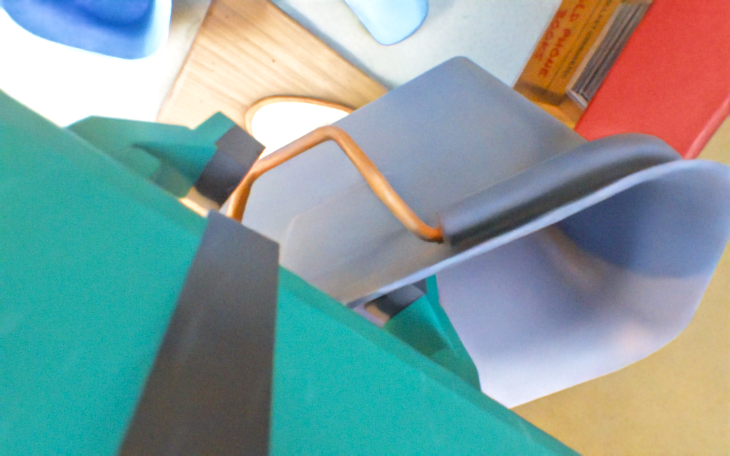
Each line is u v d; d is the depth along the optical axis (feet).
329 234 0.447
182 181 0.279
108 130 0.209
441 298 0.691
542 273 0.645
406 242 0.380
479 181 0.402
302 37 0.939
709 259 0.379
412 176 0.469
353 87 1.062
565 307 0.602
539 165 0.327
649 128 1.911
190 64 0.860
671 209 0.358
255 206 0.594
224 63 0.889
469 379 0.300
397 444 0.177
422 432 0.193
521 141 0.415
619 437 3.006
